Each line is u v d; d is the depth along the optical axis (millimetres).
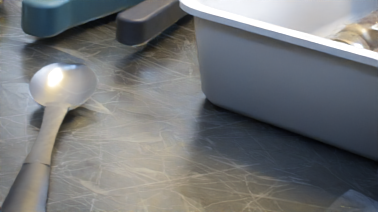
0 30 606
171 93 516
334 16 670
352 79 433
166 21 606
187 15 681
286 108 464
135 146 440
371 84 427
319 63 442
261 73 467
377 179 426
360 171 433
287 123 467
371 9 704
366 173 431
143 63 563
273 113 471
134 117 476
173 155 434
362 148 443
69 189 391
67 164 415
